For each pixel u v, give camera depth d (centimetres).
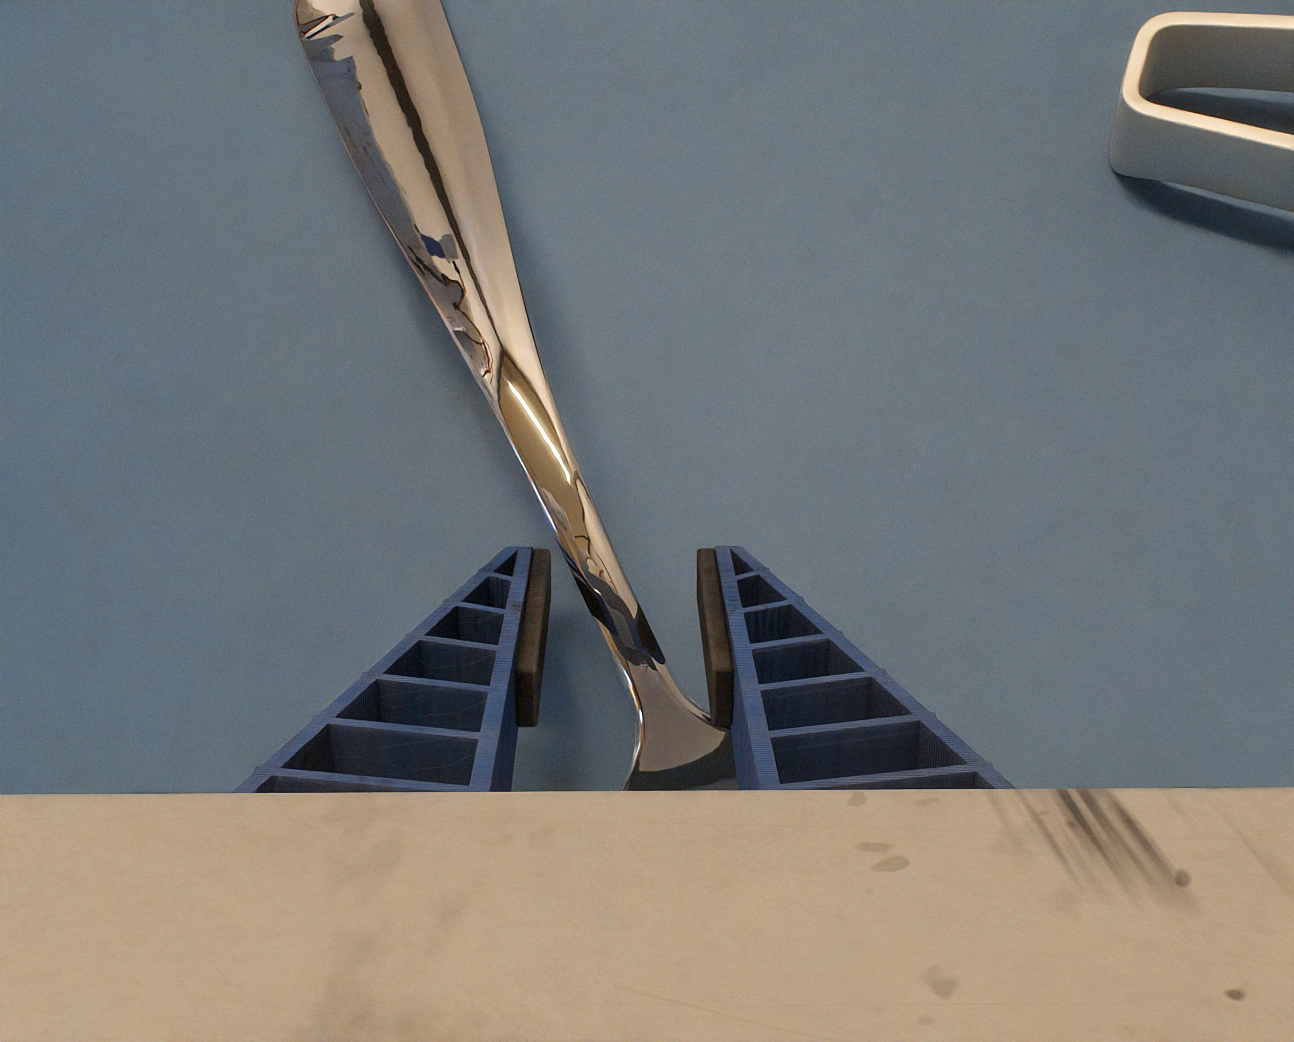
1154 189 18.8
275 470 19.6
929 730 12.8
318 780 12.0
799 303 19.1
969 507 17.9
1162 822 7.2
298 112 21.4
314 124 21.3
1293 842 7.0
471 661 14.6
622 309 19.5
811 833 7.1
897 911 6.5
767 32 20.5
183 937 6.3
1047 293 18.6
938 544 17.8
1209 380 17.9
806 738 12.8
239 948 6.2
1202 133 17.4
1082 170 19.0
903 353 18.6
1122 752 16.7
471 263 17.7
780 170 19.8
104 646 19.2
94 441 20.2
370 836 7.0
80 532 19.8
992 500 17.8
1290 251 18.2
